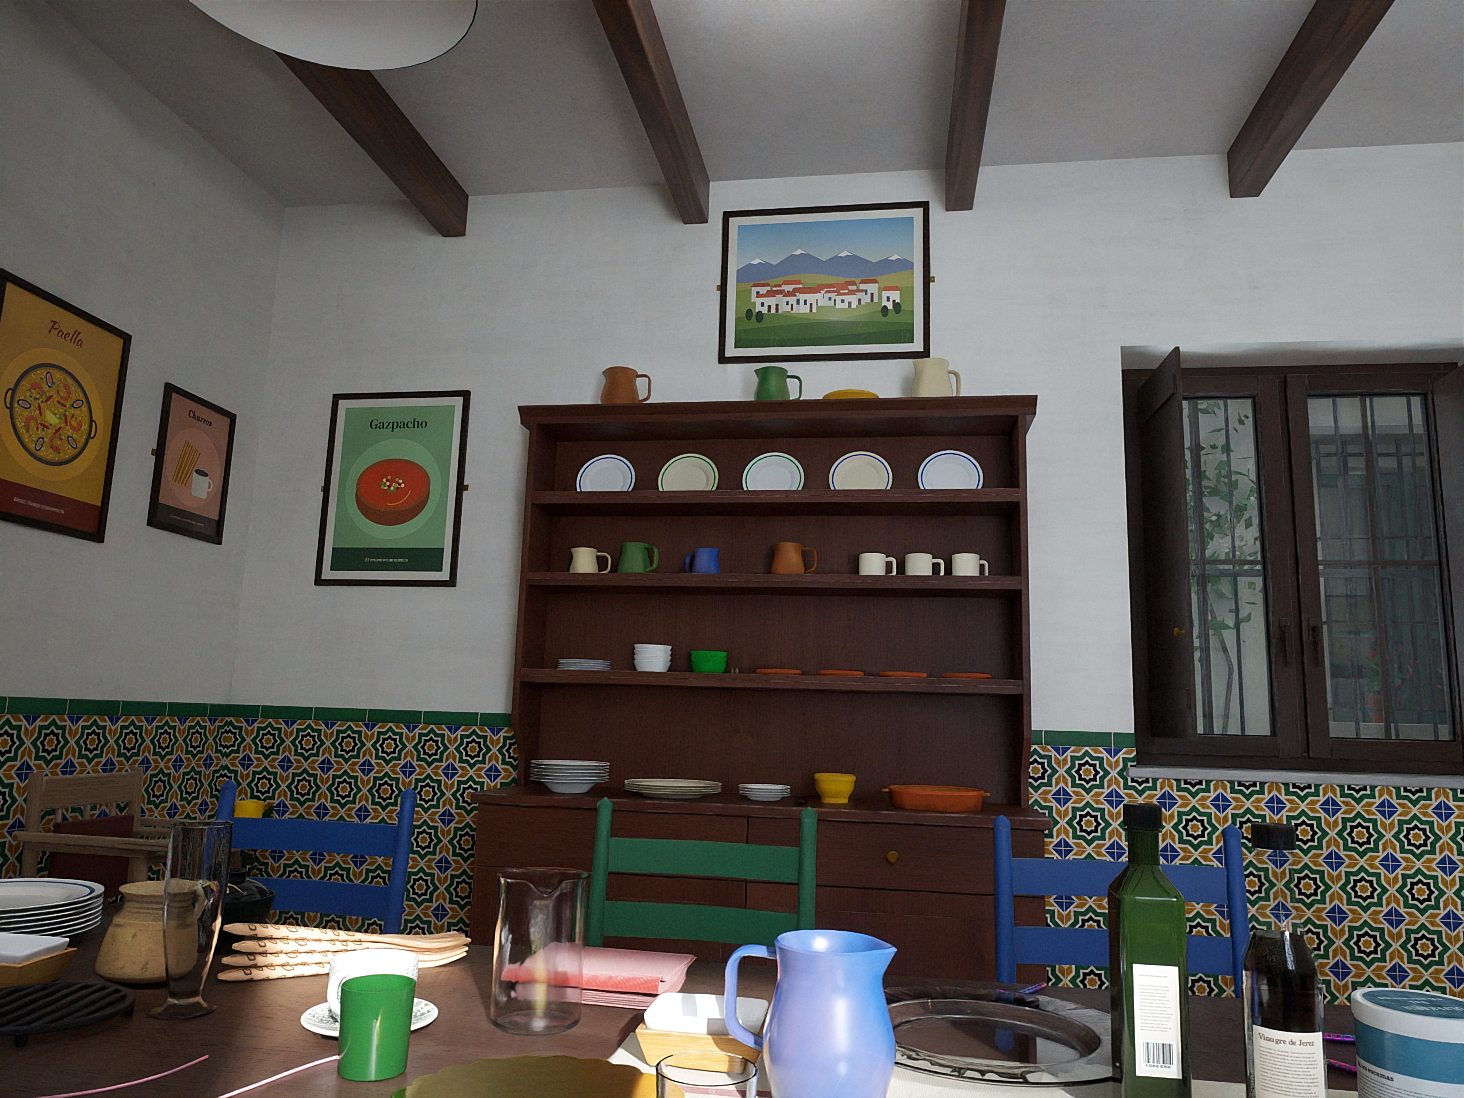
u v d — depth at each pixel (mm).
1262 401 3286
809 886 1660
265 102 3135
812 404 3048
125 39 2849
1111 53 2785
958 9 2635
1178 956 861
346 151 3402
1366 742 3066
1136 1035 855
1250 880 2872
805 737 3121
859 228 3400
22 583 2647
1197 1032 1124
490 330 3571
